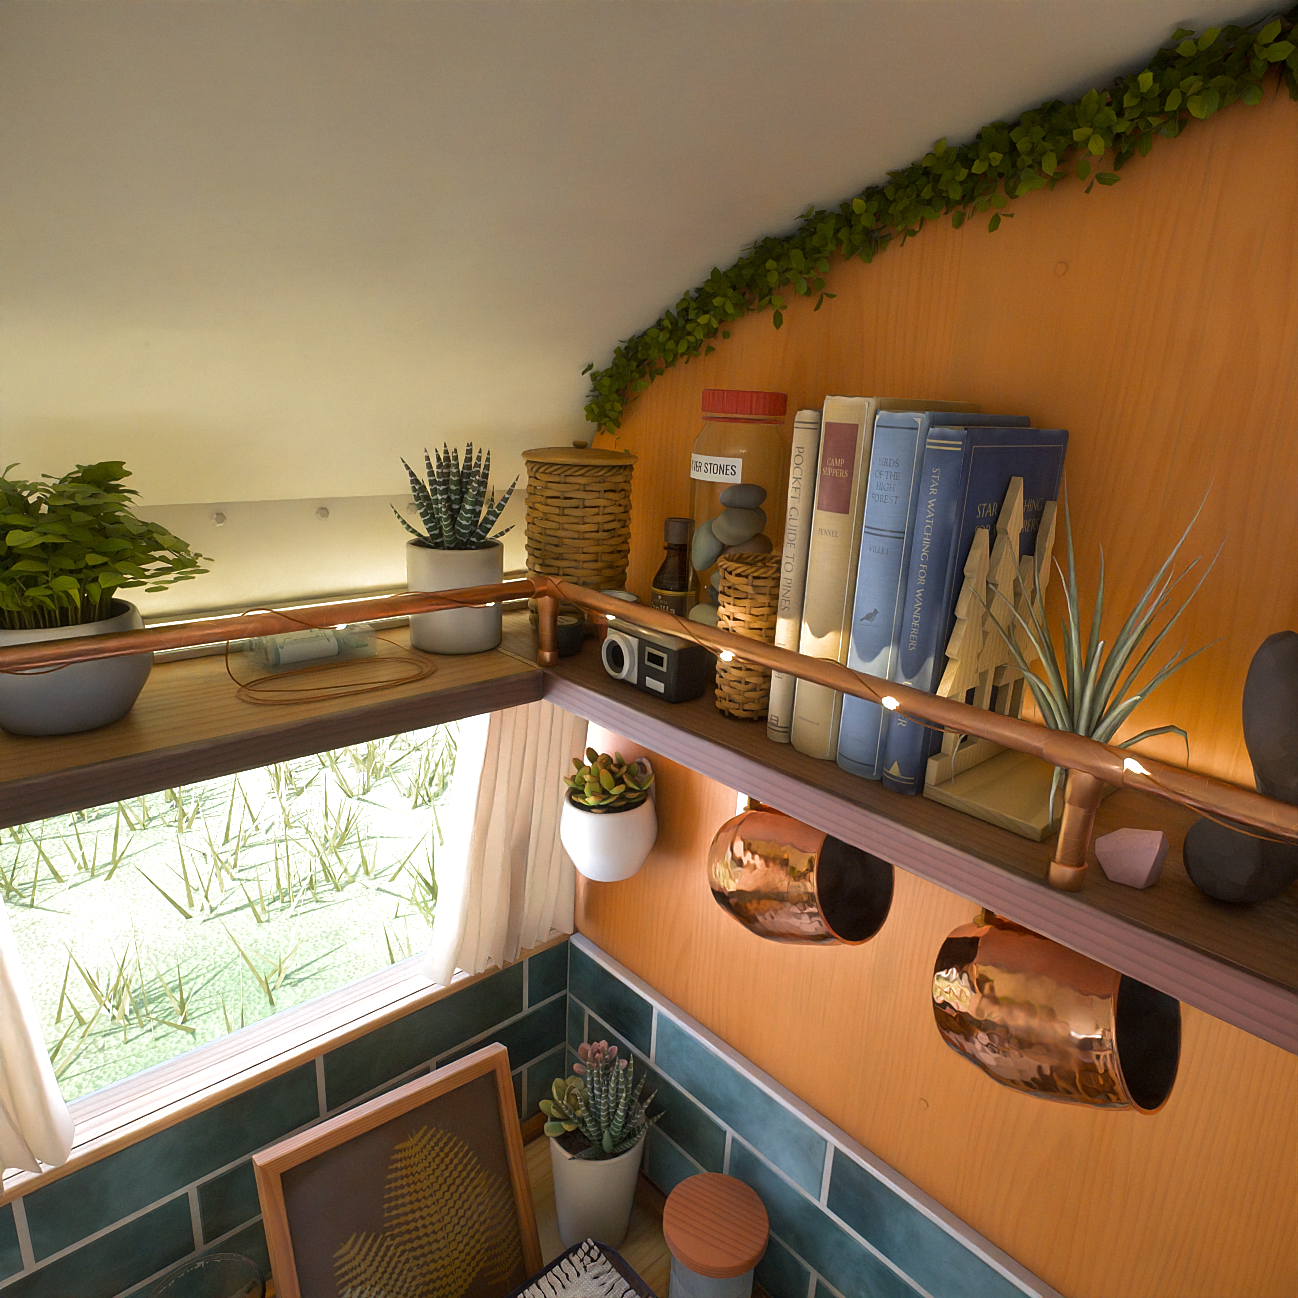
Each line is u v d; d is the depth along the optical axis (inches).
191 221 17.10
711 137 17.72
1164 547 18.61
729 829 22.73
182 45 12.72
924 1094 25.46
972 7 14.34
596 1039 37.06
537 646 26.87
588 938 37.14
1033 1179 23.26
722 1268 27.50
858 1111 27.44
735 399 22.22
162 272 18.36
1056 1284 23.24
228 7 12.14
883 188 21.28
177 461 23.19
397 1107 28.86
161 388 21.60
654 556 30.40
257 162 15.84
